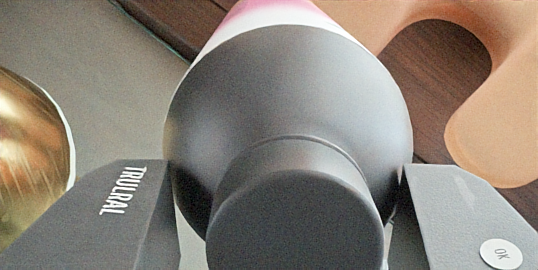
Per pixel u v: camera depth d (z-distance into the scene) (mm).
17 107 224
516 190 422
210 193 100
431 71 450
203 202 102
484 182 97
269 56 100
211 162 98
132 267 81
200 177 100
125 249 85
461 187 96
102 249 85
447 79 449
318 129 94
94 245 85
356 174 82
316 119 95
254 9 157
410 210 95
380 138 99
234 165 86
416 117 436
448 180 98
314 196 75
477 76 452
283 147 82
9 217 224
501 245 83
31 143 229
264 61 100
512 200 419
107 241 86
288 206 75
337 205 75
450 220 89
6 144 211
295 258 78
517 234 86
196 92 104
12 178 218
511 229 87
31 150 228
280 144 84
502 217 89
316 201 75
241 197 75
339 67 100
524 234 86
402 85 444
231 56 104
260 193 75
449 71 452
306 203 75
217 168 98
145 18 463
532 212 417
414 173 100
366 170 97
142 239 86
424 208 92
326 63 100
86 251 84
